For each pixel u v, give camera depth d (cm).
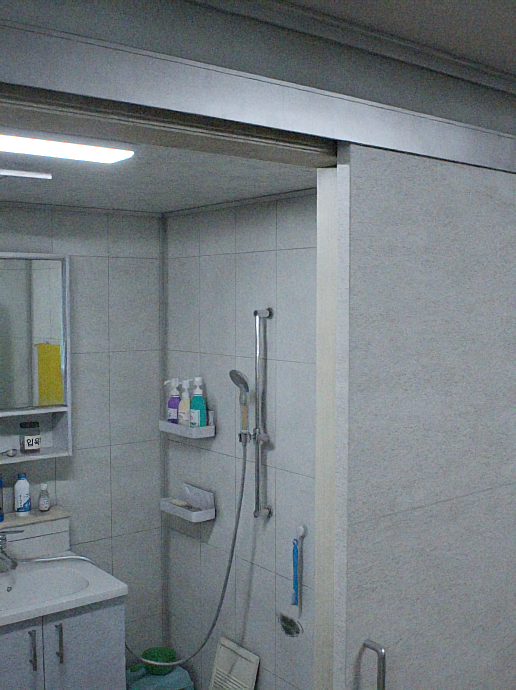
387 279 147.5
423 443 156.3
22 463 307.5
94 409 326.0
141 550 343.3
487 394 168.9
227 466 311.7
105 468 330.5
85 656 264.2
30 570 285.6
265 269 288.1
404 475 153.2
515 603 180.1
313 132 132.6
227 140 129.6
